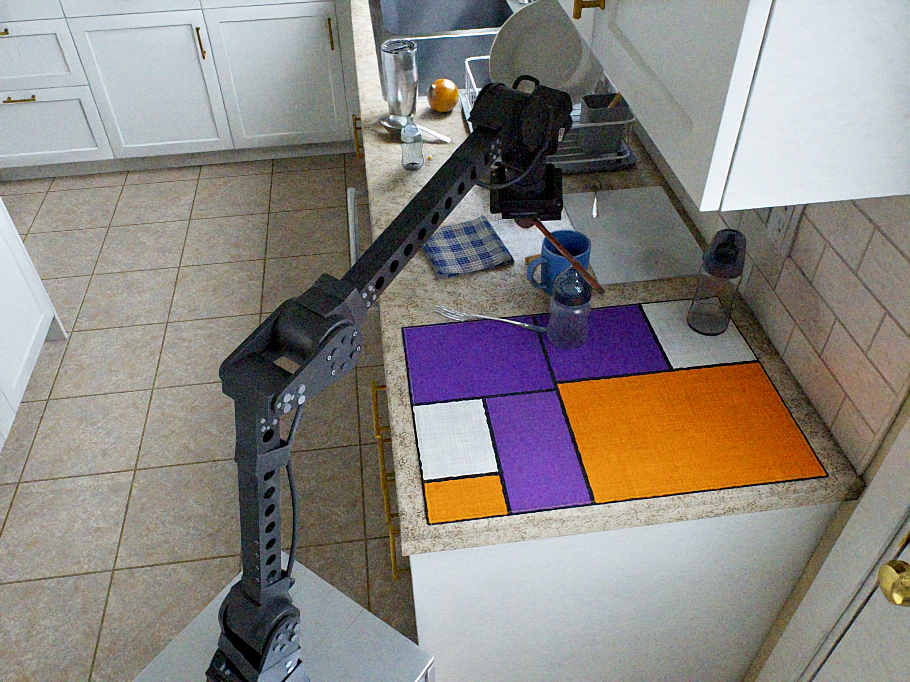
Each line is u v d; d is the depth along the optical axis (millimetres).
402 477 1064
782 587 1260
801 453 1079
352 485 2175
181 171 3496
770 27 606
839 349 1061
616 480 1051
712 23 674
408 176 1661
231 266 2954
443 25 2607
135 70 3125
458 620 1196
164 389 2473
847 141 688
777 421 1123
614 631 1291
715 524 1101
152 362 2567
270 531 871
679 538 1114
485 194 1600
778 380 1186
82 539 2063
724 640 1371
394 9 2552
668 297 1340
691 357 1226
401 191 1616
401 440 1114
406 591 1930
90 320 2735
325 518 2095
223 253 3018
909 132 690
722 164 689
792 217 1136
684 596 1238
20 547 2048
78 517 2115
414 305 1339
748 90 643
